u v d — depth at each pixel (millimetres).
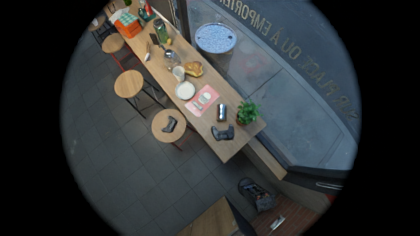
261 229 1307
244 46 2318
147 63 1072
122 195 1610
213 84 1036
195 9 2559
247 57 2253
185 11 904
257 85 2110
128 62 2162
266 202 1107
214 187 1690
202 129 937
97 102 1951
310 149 1857
